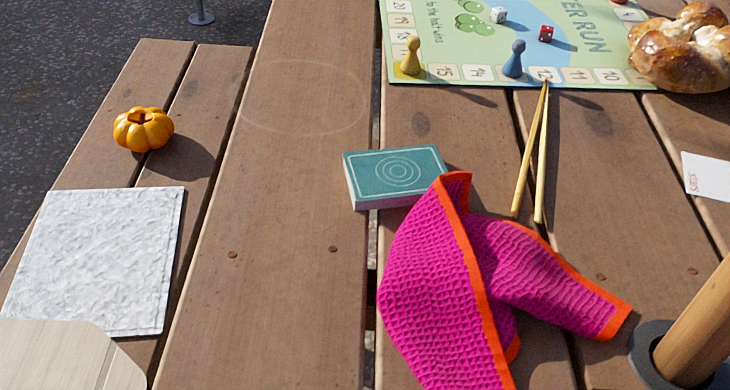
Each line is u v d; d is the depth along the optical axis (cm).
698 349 37.6
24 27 208.9
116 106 107.7
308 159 54.7
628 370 40.8
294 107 60.3
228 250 46.4
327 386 38.7
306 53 67.9
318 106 60.7
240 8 227.8
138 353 72.6
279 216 49.3
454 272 42.5
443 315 41.5
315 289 44.2
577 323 41.8
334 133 57.7
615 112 63.0
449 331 41.0
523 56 69.5
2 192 151.1
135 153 98.8
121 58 198.3
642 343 42.3
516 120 62.9
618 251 48.7
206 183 94.7
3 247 138.5
